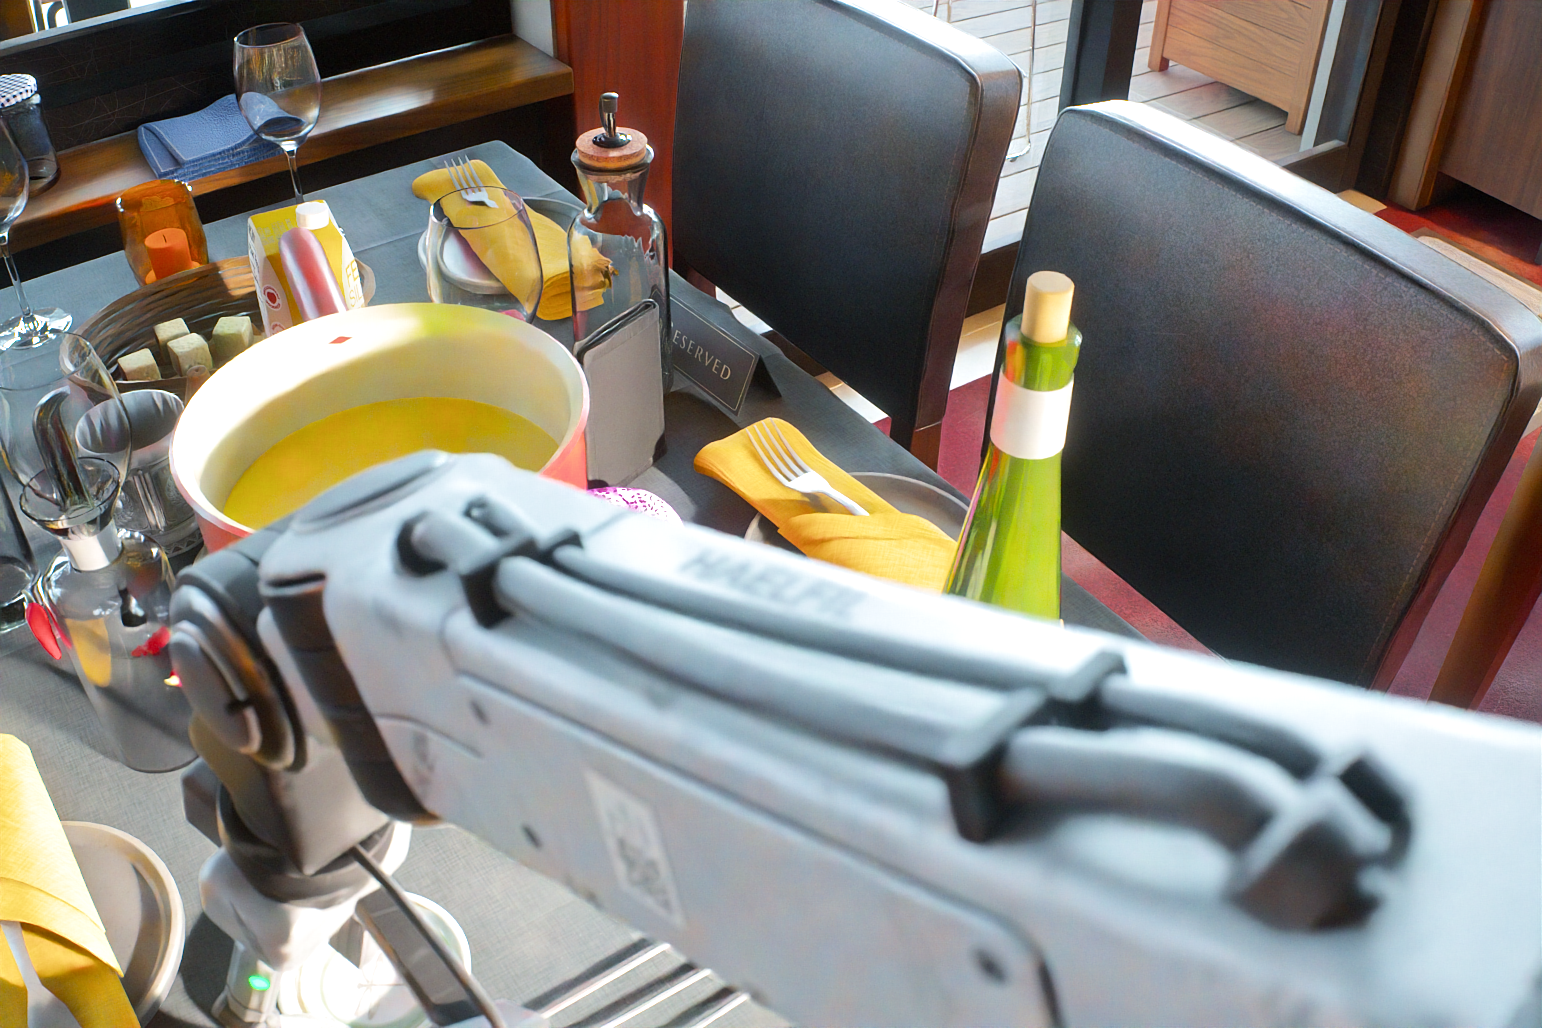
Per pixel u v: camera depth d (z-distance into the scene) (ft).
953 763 0.367
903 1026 0.442
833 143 4.212
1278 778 0.367
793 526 2.899
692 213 5.006
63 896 2.064
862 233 4.220
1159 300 3.426
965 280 4.131
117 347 3.321
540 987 2.145
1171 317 3.406
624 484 3.153
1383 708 0.383
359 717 0.724
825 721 0.418
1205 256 3.283
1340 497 3.113
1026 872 0.363
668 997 2.141
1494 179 9.505
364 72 4.990
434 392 2.514
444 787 0.697
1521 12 8.812
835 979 0.464
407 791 0.735
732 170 4.691
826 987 0.472
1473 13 9.016
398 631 0.637
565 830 0.590
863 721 0.409
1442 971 0.285
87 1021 1.932
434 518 0.633
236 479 2.304
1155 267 3.416
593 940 2.220
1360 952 0.299
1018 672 0.423
